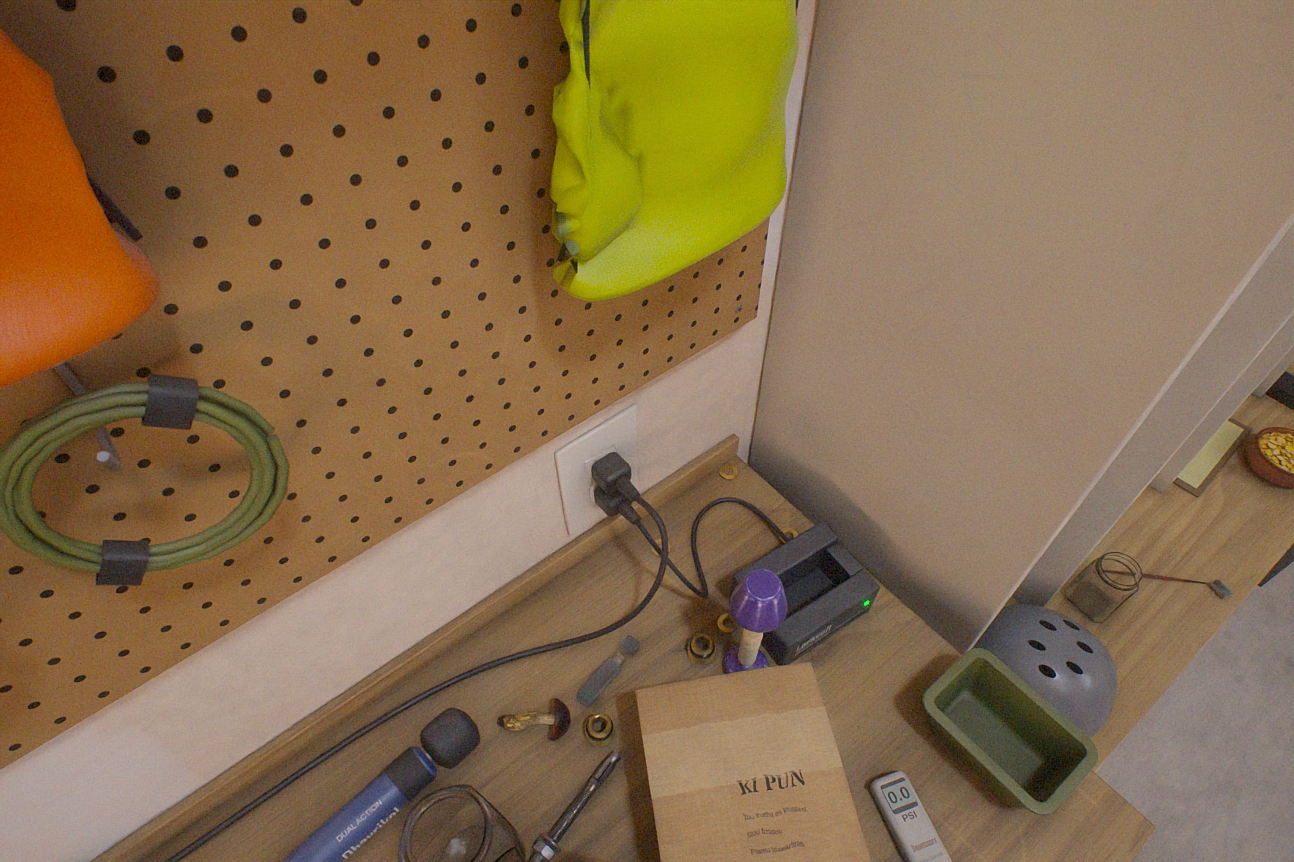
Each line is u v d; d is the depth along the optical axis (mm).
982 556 699
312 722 682
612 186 430
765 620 612
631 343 613
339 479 503
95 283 287
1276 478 1381
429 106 384
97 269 286
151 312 361
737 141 454
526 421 590
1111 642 1232
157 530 438
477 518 667
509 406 566
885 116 540
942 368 620
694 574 801
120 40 291
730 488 866
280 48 326
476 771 685
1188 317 450
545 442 622
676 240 474
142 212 332
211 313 379
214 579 488
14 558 393
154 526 435
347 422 478
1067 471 575
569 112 386
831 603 724
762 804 588
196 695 579
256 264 378
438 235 435
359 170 382
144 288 299
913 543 770
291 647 615
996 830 652
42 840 570
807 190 635
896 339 643
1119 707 1169
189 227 348
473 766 687
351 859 643
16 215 264
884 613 773
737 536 828
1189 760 1558
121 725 548
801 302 714
